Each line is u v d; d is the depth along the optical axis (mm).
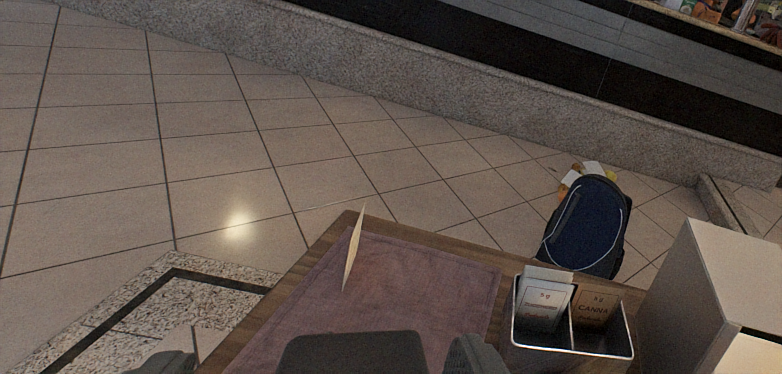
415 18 2256
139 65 1898
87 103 1567
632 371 347
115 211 1208
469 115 2447
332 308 308
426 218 1617
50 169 1261
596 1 2235
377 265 356
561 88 2433
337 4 2212
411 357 95
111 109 1581
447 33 2293
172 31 2201
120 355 800
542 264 426
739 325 259
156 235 1183
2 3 1981
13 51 1694
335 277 332
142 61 1934
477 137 2357
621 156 2591
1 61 1617
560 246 1559
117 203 1233
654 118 2512
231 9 2170
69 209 1167
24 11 1982
